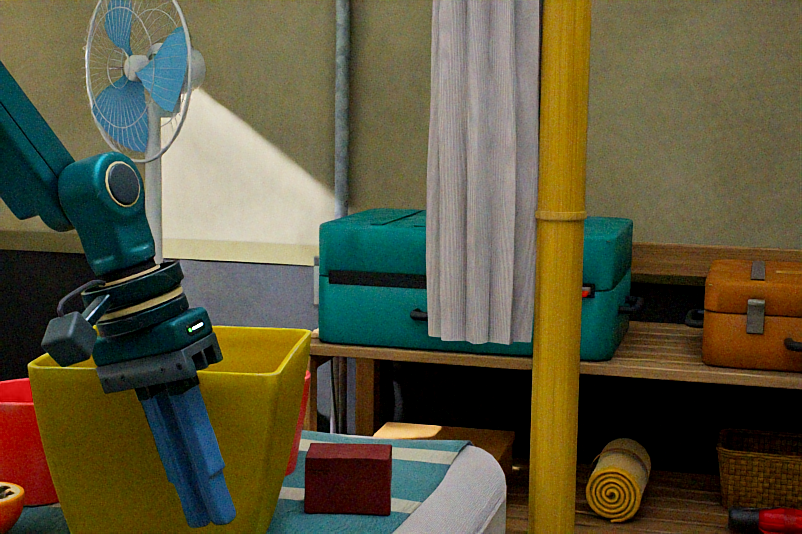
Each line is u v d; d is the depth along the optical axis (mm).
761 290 2261
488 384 2936
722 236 2751
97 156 881
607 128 2786
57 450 990
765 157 2712
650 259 2701
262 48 2982
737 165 2726
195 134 3046
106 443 985
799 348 2214
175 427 926
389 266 2411
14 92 878
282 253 3024
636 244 2704
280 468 1093
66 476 996
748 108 2706
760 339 2272
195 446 908
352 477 1163
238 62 3003
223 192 3048
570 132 1390
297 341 1145
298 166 2989
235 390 966
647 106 2760
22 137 877
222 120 3030
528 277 1437
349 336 2450
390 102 2915
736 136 2719
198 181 3058
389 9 2884
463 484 1292
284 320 3054
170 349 881
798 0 2648
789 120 2688
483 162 1412
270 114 2996
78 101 3112
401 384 2995
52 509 1167
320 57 2941
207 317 904
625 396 2854
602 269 2310
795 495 2466
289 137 2987
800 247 2718
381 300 2424
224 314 3091
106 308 868
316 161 2975
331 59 2933
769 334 2267
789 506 2475
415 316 2366
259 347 1149
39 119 893
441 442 1403
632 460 2499
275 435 997
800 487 2460
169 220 3087
